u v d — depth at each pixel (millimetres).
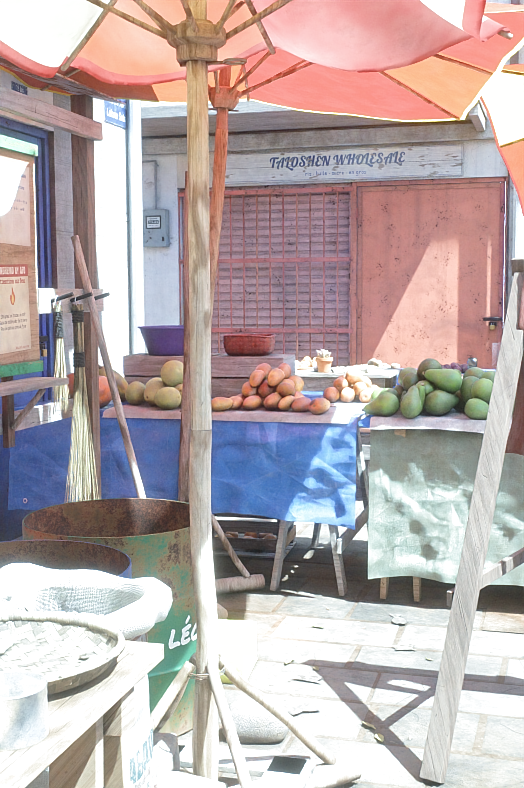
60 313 3297
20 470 4535
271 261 9344
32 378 3154
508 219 8656
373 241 9113
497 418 2875
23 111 3090
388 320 9145
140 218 6221
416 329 9085
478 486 2840
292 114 8368
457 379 4177
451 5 2295
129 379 5046
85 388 3478
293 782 2473
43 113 3210
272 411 4357
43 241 5330
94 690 1329
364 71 2772
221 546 4970
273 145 9152
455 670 2705
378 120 8680
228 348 4940
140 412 4396
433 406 4141
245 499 4250
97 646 1479
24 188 3132
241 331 9485
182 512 3280
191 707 2977
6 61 3077
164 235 9480
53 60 2773
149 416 4375
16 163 3084
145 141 9473
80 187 3599
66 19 2597
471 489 4046
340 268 9328
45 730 1188
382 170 8955
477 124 8300
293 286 9458
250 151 9286
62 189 5418
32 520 3134
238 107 8306
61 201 5410
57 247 5378
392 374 6198
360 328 9208
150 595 1765
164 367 4530
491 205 8810
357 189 9098
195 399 2342
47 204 5325
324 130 9018
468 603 2746
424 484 4104
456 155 8774
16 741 1156
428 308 9039
